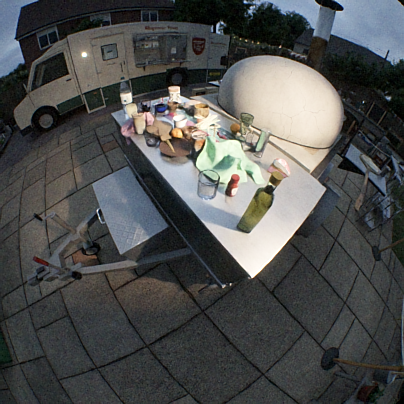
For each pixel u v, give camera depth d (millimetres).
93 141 2582
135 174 1433
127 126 925
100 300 1146
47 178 2001
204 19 6155
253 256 512
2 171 2138
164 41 4094
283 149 908
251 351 943
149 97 3960
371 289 1123
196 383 763
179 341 1007
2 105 2648
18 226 1445
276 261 1456
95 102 3352
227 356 927
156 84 4060
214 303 1226
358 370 515
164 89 4348
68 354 744
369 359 547
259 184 709
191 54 3787
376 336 710
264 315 1143
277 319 1109
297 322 1068
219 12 5021
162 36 3972
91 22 3929
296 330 1020
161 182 832
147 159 797
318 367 720
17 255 1210
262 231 569
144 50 4123
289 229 576
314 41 781
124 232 844
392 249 1414
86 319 1011
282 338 990
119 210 926
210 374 821
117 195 992
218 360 905
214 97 1392
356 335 824
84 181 1976
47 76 3421
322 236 1620
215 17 5711
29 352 583
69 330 902
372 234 1614
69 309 1029
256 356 909
